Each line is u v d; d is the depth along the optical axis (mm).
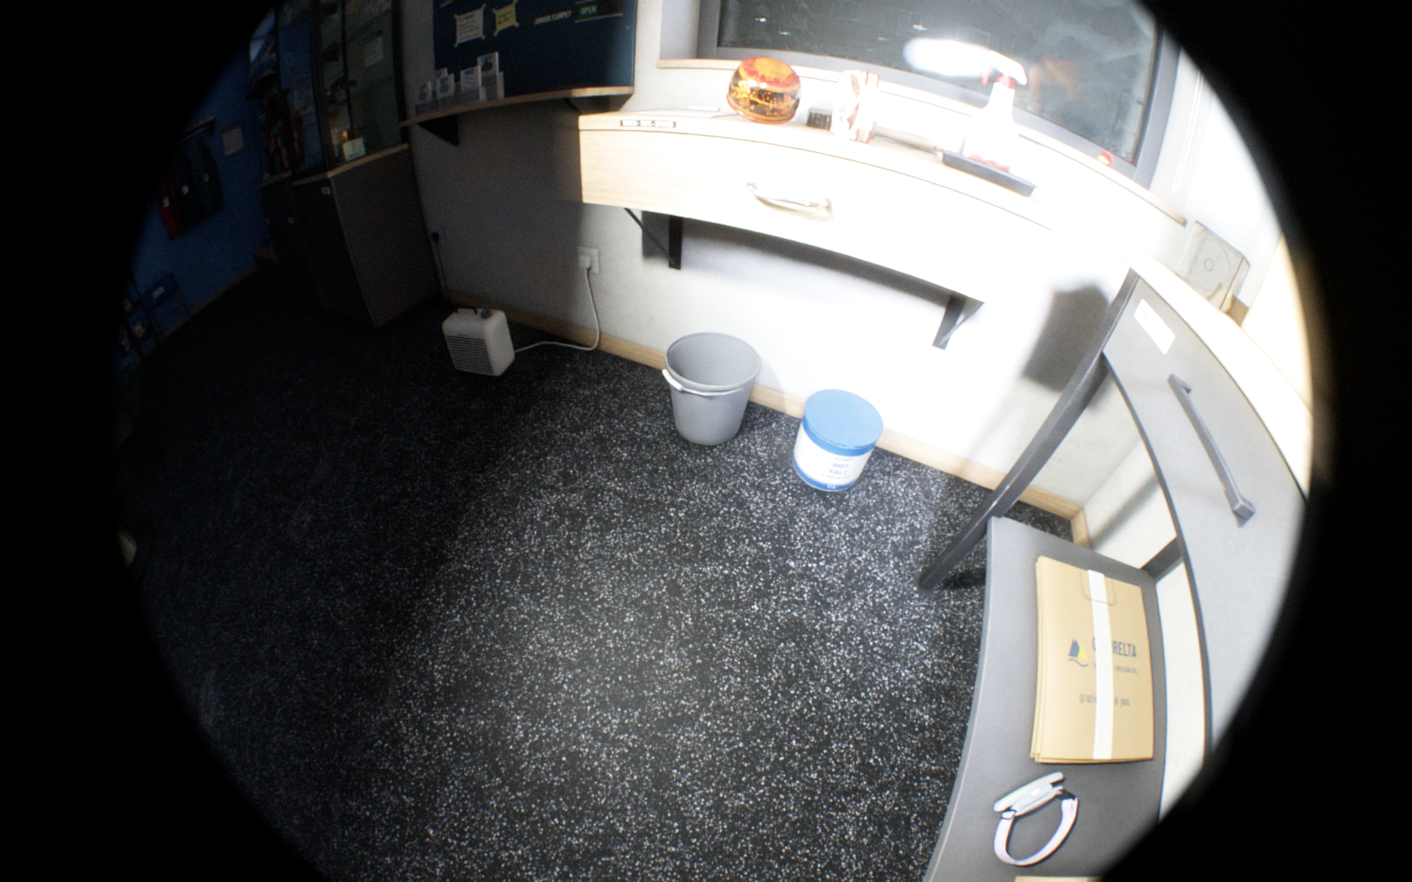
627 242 1200
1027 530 659
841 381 1189
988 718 419
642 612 848
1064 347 809
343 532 870
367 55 975
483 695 666
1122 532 773
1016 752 372
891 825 512
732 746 651
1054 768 337
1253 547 114
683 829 523
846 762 622
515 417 1245
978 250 541
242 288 2179
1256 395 131
